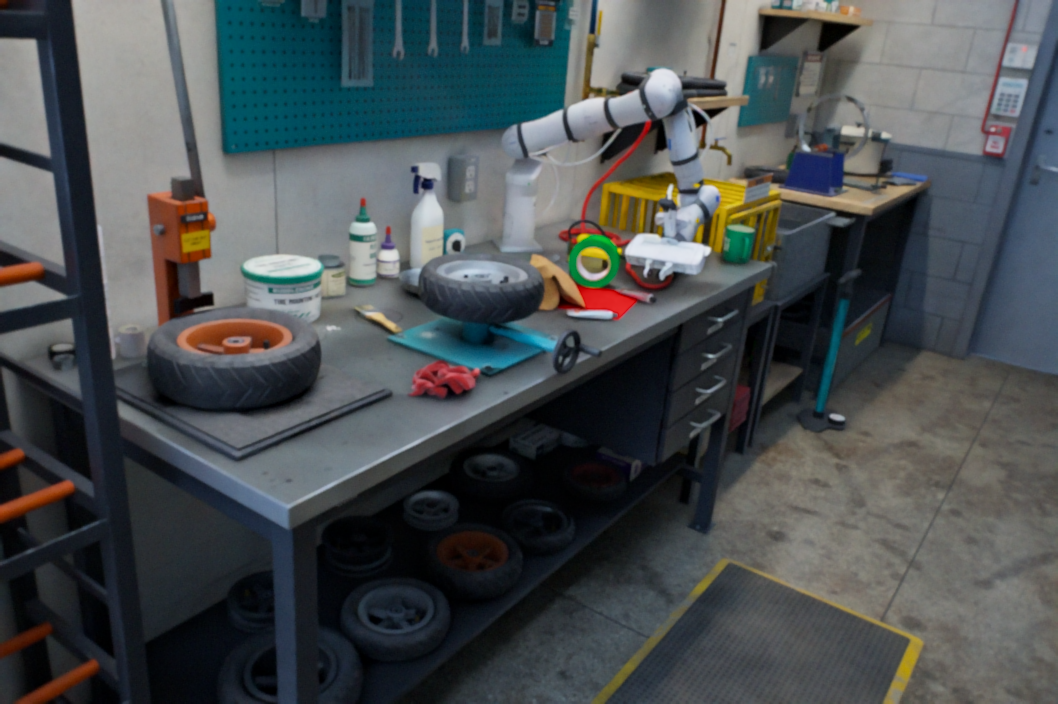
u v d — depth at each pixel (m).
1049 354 4.452
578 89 2.695
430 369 1.542
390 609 1.935
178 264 1.439
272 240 1.873
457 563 2.127
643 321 1.945
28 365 1.471
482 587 2.036
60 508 1.637
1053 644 2.416
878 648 2.322
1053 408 4.041
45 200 1.454
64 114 1.063
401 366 1.594
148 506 1.801
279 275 1.690
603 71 2.785
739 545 2.754
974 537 2.913
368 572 2.126
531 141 2.283
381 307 1.891
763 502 3.018
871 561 2.729
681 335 2.177
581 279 2.148
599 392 2.353
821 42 4.387
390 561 2.177
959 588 2.631
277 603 1.265
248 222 1.808
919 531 2.921
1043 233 4.324
